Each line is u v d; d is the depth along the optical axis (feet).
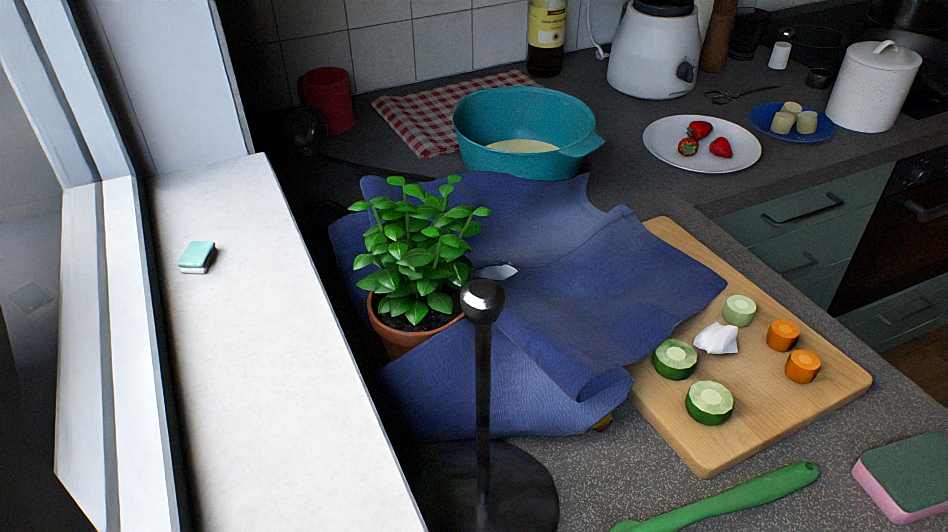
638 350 2.419
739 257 3.062
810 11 5.522
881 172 4.201
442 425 2.193
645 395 2.362
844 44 4.713
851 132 3.951
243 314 1.915
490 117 3.527
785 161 3.705
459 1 4.322
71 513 0.761
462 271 2.228
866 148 3.806
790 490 2.104
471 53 4.584
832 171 3.722
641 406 2.364
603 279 2.786
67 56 1.992
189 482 1.500
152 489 1.350
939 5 5.003
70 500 0.770
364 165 3.650
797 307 2.805
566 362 2.188
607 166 3.680
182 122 2.430
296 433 1.597
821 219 4.230
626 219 3.067
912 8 5.049
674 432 2.240
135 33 2.194
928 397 2.434
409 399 2.181
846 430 2.327
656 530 1.917
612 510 2.102
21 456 0.673
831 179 3.766
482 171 3.068
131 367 1.603
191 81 2.359
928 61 4.640
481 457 1.906
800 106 3.952
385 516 1.431
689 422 2.271
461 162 3.725
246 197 2.376
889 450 2.141
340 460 1.539
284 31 3.966
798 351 2.411
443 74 4.588
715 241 3.156
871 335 5.713
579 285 2.764
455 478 2.146
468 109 3.407
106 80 2.240
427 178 3.443
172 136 2.445
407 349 2.350
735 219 3.827
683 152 3.685
